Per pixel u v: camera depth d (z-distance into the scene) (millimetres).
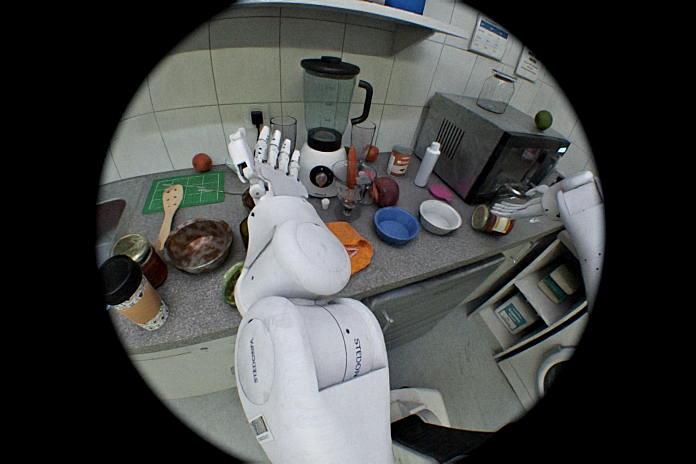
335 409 115
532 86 1026
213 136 706
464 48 776
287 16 540
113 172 627
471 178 766
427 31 540
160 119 599
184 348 488
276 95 692
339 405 118
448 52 772
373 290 526
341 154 653
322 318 156
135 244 381
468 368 1242
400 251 609
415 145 1062
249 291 188
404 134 992
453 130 795
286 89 690
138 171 673
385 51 705
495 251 683
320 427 106
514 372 1144
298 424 105
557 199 357
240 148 232
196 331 392
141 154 641
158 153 666
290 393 110
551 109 1214
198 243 528
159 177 685
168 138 649
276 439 109
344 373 146
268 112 709
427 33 542
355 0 393
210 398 964
